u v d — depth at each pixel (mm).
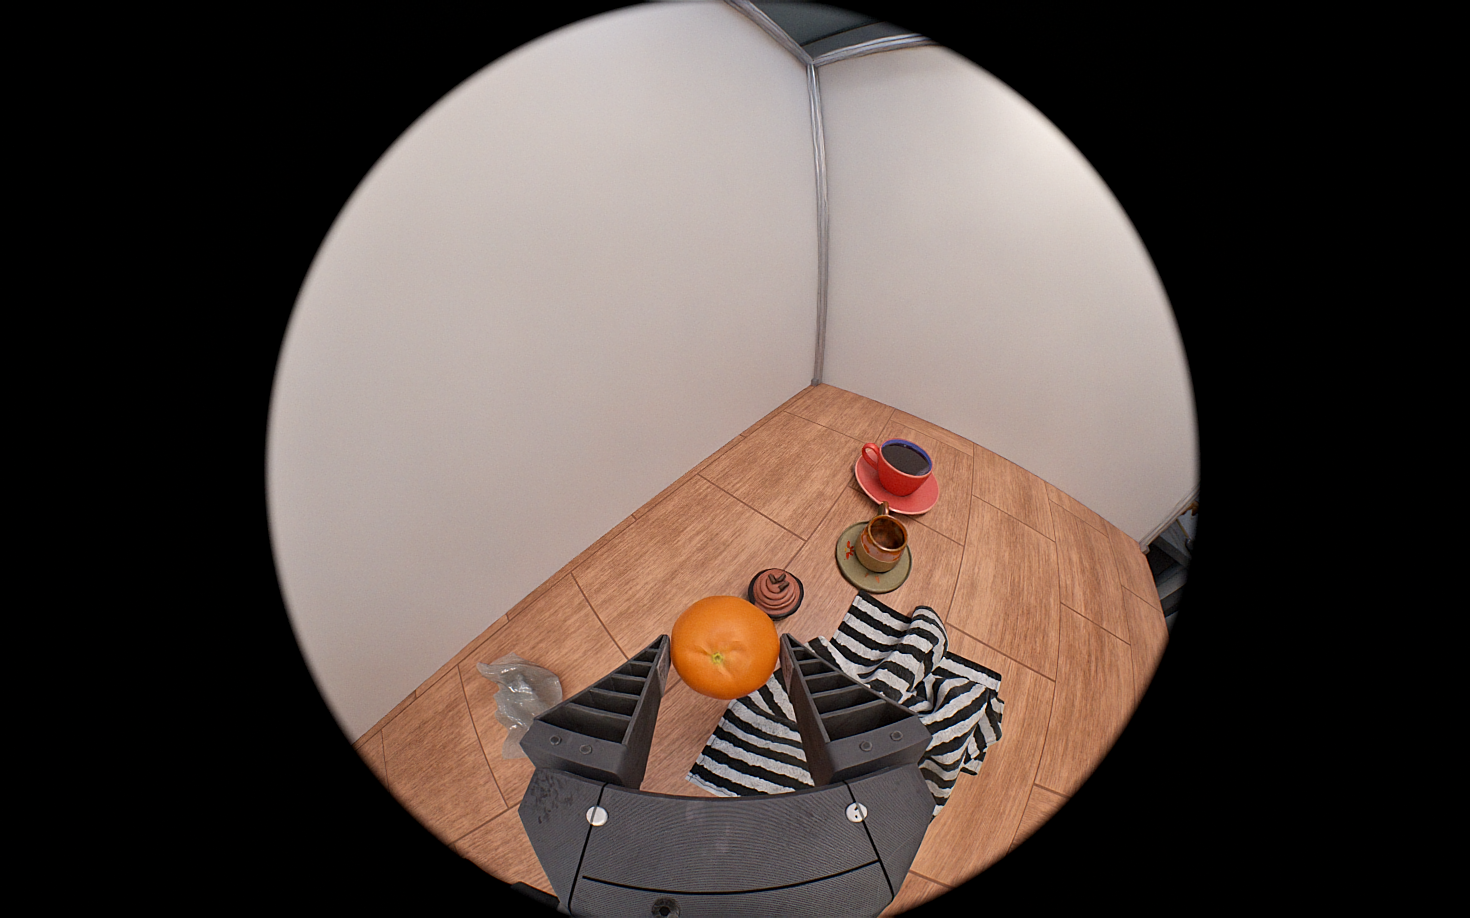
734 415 549
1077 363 223
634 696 82
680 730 202
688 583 344
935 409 554
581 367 281
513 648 255
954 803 79
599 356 293
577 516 359
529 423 257
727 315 417
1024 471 413
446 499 195
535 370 238
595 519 387
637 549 389
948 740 115
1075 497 313
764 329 503
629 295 282
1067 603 185
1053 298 209
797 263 483
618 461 382
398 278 78
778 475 485
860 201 376
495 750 137
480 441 215
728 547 383
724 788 149
